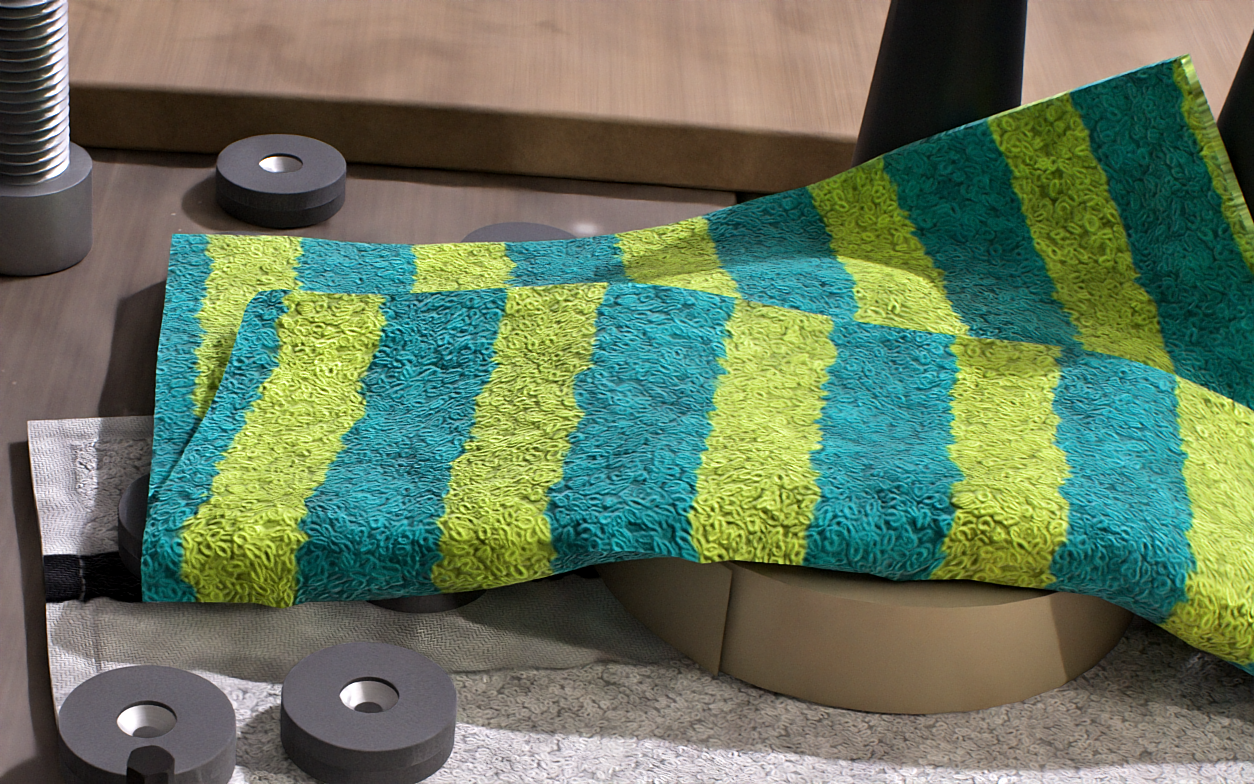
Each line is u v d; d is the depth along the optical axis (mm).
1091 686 504
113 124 661
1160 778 483
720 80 672
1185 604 480
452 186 658
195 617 509
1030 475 491
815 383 526
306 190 633
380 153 662
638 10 703
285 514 498
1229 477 513
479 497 495
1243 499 509
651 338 532
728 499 484
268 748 480
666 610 505
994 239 576
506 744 484
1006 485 486
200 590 497
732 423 509
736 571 489
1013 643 489
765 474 488
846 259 578
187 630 506
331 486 506
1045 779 482
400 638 507
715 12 705
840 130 653
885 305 555
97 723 469
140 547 513
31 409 572
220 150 664
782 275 564
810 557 481
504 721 489
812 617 486
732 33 695
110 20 684
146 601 498
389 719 473
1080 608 493
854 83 675
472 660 503
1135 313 559
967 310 556
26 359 588
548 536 486
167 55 669
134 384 581
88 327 599
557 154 659
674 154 657
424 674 483
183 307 580
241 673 497
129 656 499
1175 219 551
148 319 603
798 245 587
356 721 472
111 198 647
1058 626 492
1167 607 481
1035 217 571
